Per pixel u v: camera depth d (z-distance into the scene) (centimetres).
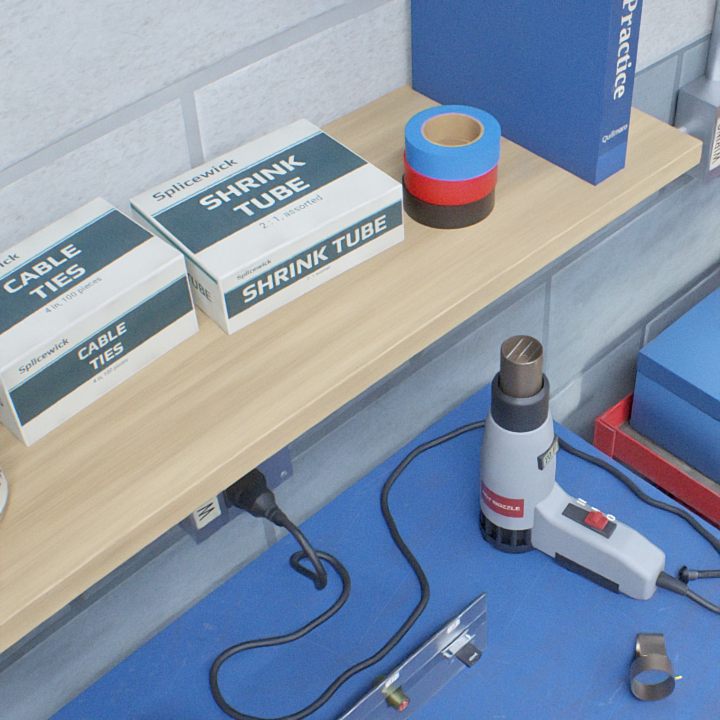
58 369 60.5
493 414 97.9
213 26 72.3
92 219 66.1
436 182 75.0
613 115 79.2
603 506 113.9
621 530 104.3
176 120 74.1
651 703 99.2
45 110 65.0
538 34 77.5
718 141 127.9
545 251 77.7
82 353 61.4
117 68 67.8
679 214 142.3
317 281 72.1
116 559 58.3
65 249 64.0
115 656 97.4
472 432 119.2
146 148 73.3
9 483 59.4
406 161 76.2
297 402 65.5
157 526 59.8
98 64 66.5
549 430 99.4
